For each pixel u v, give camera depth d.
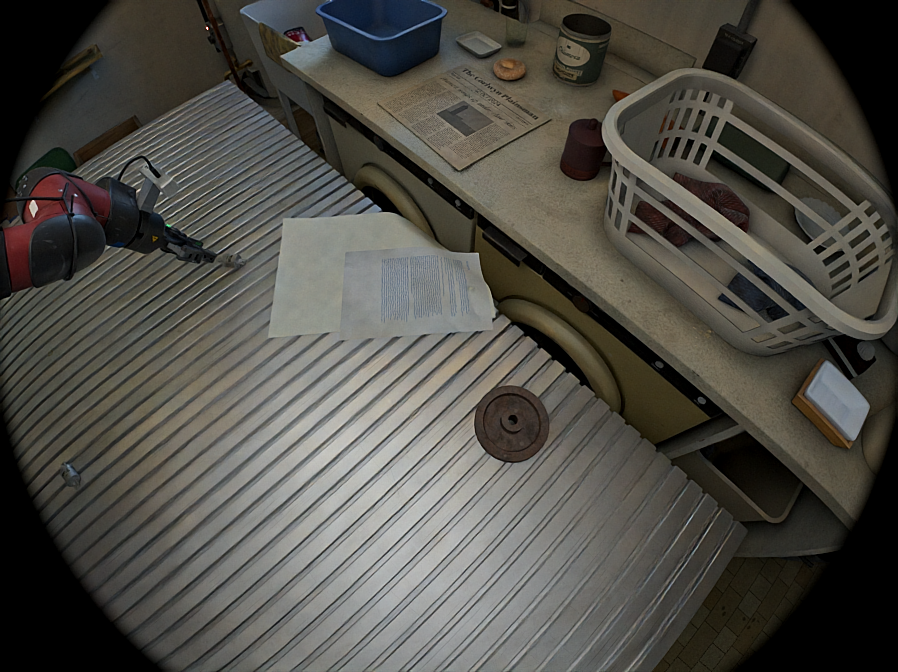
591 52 0.923
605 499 0.615
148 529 0.589
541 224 0.776
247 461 0.656
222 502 0.614
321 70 1.056
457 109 0.948
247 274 0.836
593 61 0.946
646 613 0.540
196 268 0.845
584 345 0.925
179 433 0.668
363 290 0.807
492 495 0.622
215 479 0.632
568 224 0.775
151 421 0.678
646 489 0.620
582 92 0.992
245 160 1.011
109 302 0.802
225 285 0.818
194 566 0.565
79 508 0.596
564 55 0.957
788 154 0.645
